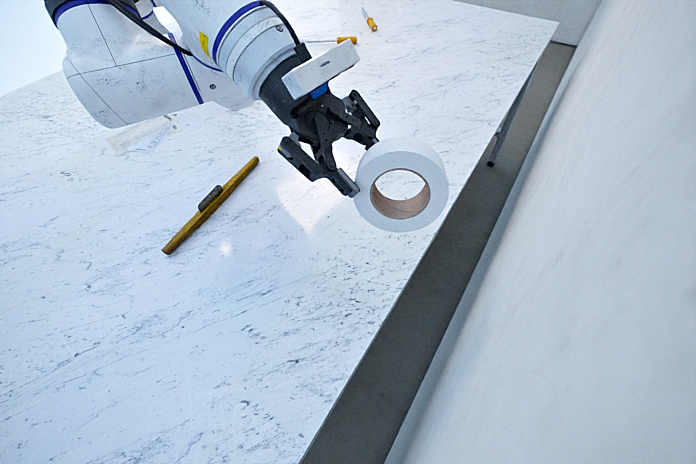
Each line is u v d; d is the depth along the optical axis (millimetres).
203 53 407
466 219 1556
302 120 379
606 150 257
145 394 476
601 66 539
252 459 428
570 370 142
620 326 121
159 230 654
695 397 78
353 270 593
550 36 1134
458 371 449
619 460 91
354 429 1053
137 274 595
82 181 741
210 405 466
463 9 1284
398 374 1151
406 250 617
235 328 532
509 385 211
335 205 686
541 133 1400
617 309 129
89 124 870
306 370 492
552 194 401
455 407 347
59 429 453
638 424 91
